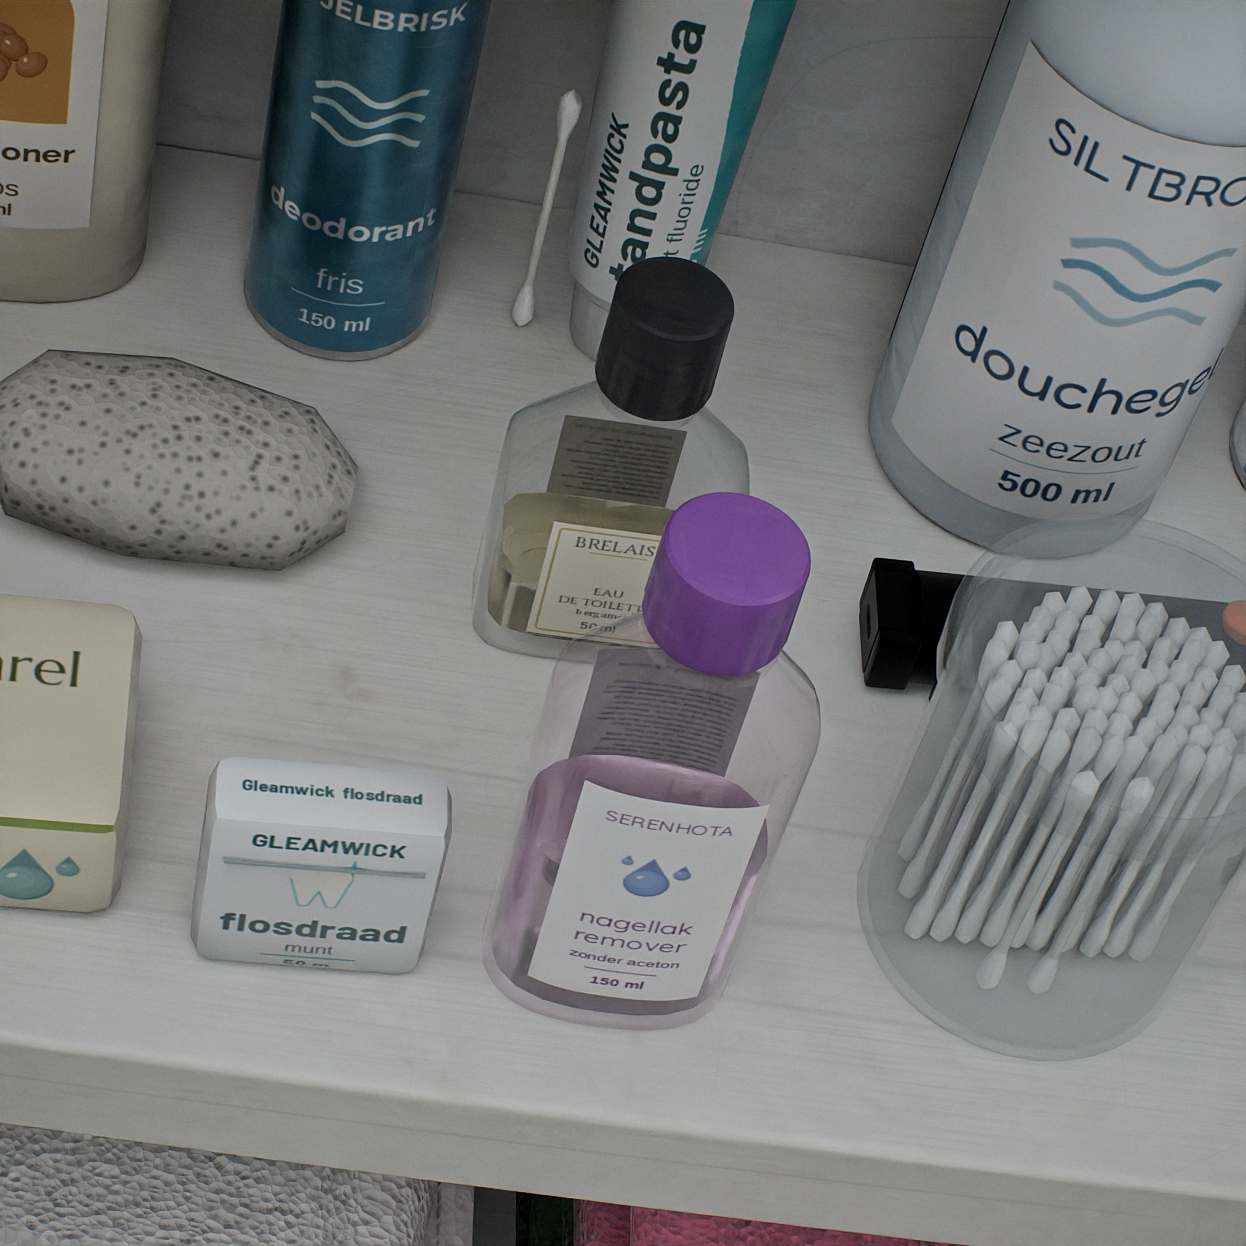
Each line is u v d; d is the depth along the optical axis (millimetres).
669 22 648
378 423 702
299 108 660
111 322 707
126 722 596
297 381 706
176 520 645
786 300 754
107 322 707
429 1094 594
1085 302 648
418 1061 597
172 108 741
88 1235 694
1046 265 646
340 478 661
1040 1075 623
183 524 646
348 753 641
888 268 769
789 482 715
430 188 679
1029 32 623
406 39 638
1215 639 673
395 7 631
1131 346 657
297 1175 717
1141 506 714
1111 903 623
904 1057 619
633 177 677
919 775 667
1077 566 716
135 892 610
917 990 630
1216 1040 636
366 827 570
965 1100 615
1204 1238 626
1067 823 583
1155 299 646
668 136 667
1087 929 640
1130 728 587
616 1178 614
